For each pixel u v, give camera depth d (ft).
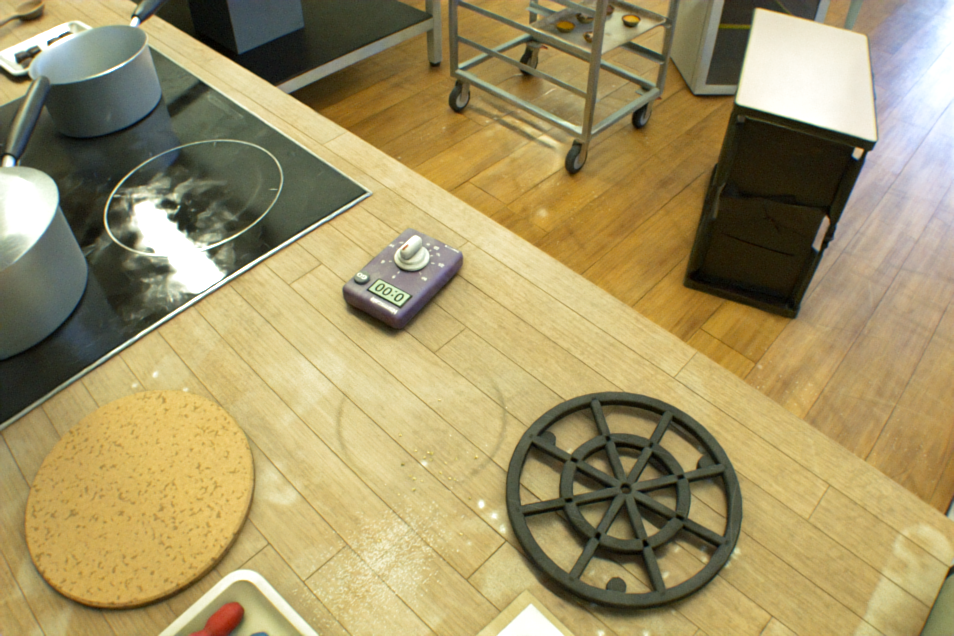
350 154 2.651
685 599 1.501
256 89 3.008
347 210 2.419
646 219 6.976
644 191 7.291
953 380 5.581
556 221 6.933
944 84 9.343
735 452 1.766
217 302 2.115
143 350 1.979
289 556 1.565
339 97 8.564
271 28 7.975
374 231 2.343
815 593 1.498
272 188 2.480
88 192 2.481
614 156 7.720
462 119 8.202
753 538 1.599
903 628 1.429
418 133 7.992
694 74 8.539
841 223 7.009
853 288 6.345
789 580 1.523
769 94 5.026
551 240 6.739
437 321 2.070
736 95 4.991
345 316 2.080
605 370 1.950
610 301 2.132
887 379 5.596
